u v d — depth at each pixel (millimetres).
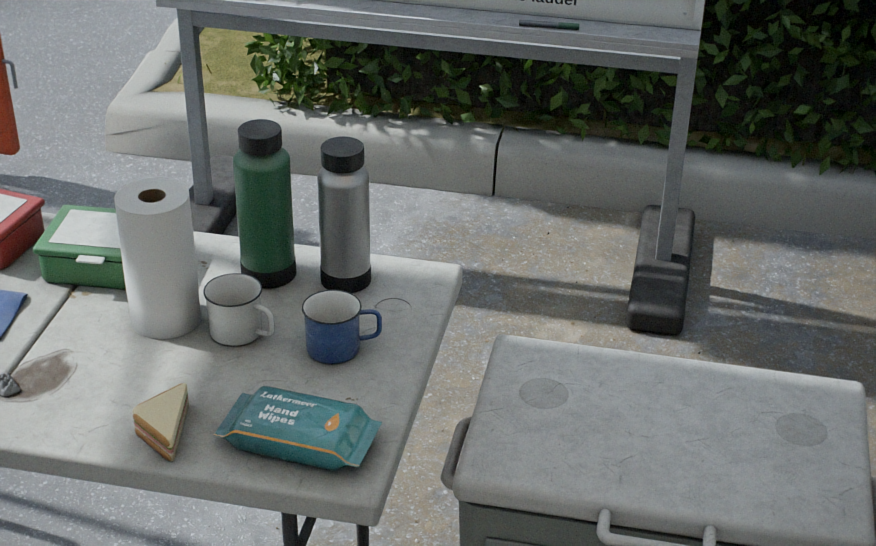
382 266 2361
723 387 2254
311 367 2130
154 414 1971
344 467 1943
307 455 1918
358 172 2191
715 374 2282
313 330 2106
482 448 2128
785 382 2266
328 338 2104
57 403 2056
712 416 2194
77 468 1966
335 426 1934
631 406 2213
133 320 2195
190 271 2155
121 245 2124
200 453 1966
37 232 2410
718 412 2202
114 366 2130
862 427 2175
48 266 2292
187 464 1946
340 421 1943
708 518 2010
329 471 1936
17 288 2302
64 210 2371
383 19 3250
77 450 1970
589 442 2141
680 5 3189
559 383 2259
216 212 3776
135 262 2113
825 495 2046
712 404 2218
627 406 2213
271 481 1918
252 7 3307
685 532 2026
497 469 2089
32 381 2097
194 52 3551
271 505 1922
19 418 2027
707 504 2029
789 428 2170
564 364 2302
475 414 2199
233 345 2168
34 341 2193
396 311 2253
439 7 3319
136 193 2108
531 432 2160
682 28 3220
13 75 3883
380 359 2147
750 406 2215
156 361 2141
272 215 2227
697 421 2183
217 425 2016
